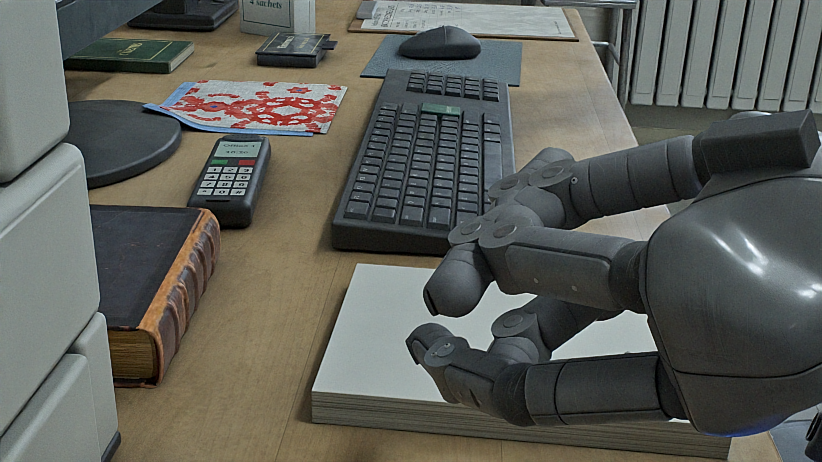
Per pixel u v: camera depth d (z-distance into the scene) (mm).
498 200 370
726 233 277
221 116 943
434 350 382
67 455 387
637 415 317
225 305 599
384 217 672
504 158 823
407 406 479
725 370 277
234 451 466
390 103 920
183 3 1280
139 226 613
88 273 404
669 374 300
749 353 269
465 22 1378
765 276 270
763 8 2884
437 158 793
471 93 981
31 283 351
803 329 263
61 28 794
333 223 667
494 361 356
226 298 608
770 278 269
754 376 272
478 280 339
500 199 370
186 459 459
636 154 351
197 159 839
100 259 568
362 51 1219
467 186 742
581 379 325
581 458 469
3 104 335
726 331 270
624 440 474
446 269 339
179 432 479
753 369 271
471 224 360
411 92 976
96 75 1077
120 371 515
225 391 513
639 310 294
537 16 1433
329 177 808
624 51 2537
